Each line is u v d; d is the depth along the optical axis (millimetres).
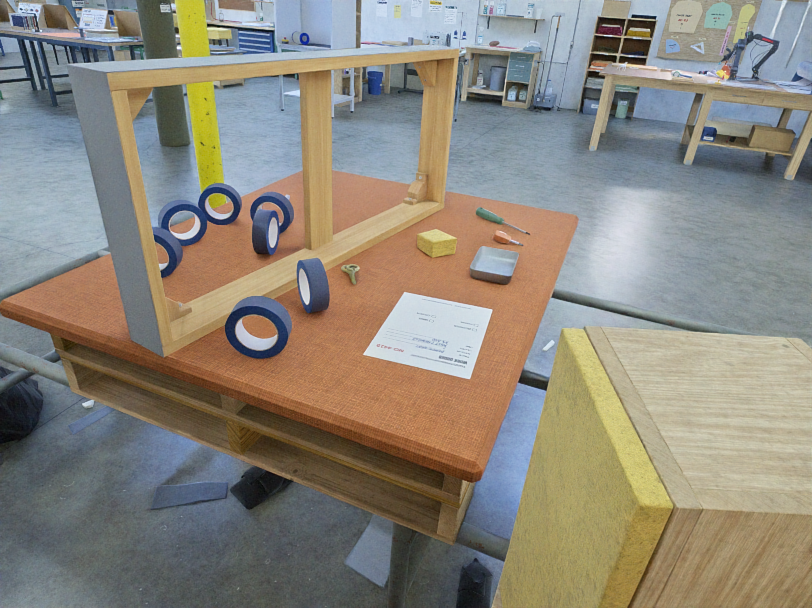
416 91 9810
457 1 9357
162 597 1499
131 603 1479
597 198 4969
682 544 391
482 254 1498
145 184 4533
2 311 1149
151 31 5082
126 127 810
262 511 1766
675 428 443
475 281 1365
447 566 1634
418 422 896
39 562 1566
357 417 898
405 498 1093
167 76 840
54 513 1711
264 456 1168
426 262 1446
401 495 1099
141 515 1724
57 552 1596
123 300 1004
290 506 1790
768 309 3241
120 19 6905
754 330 3008
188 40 2220
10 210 3859
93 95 798
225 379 969
